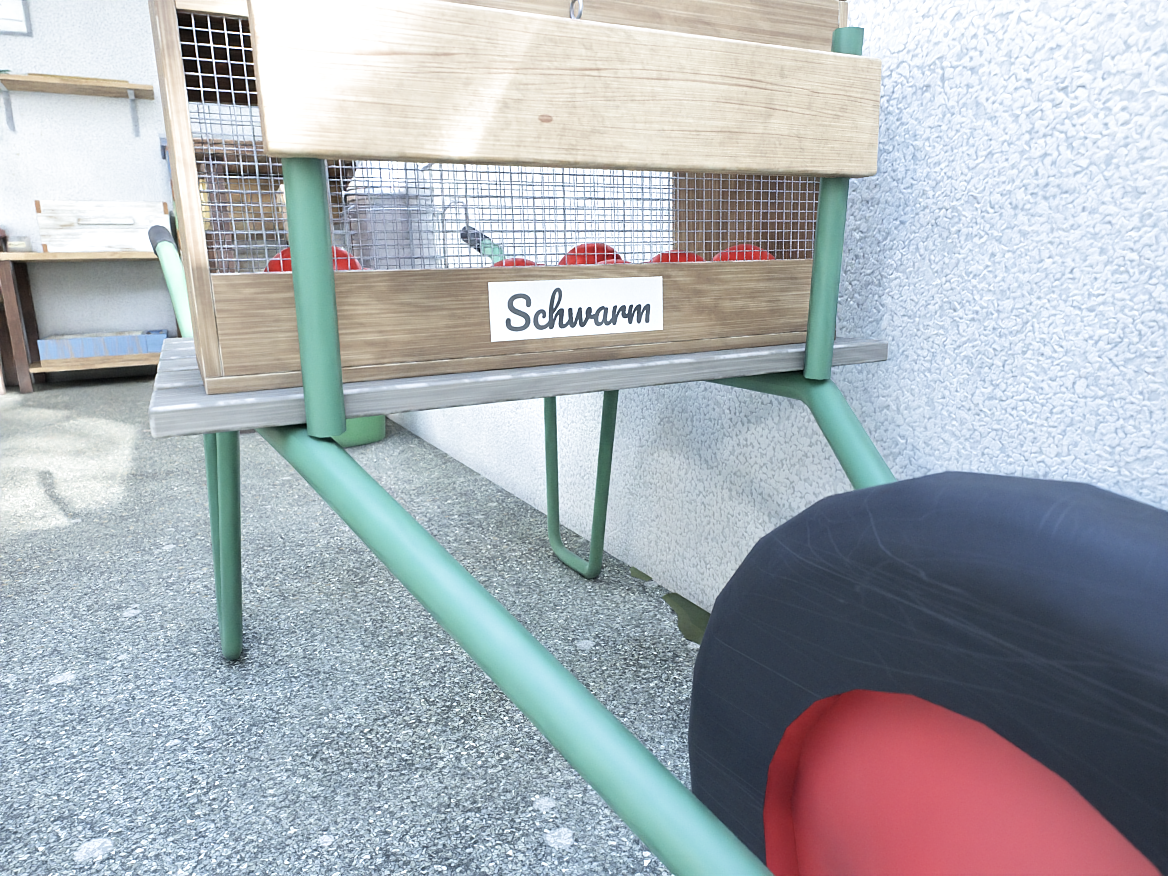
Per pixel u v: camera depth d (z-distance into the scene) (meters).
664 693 0.856
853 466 0.547
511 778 0.719
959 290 0.655
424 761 0.749
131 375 4.103
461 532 1.417
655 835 0.310
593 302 0.564
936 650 0.278
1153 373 0.532
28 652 1.002
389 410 0.477
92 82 3.623
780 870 0.392
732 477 0.965
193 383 0.532
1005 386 0.629
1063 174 0.569
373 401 0.472
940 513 0.277
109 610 1.124
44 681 0.927
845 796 0.341
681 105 0.485
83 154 3.849
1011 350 0.621
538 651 0.361
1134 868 0.240
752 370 0.601
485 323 0.530
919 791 0.301
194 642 1.014
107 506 1.660
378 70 0.402
